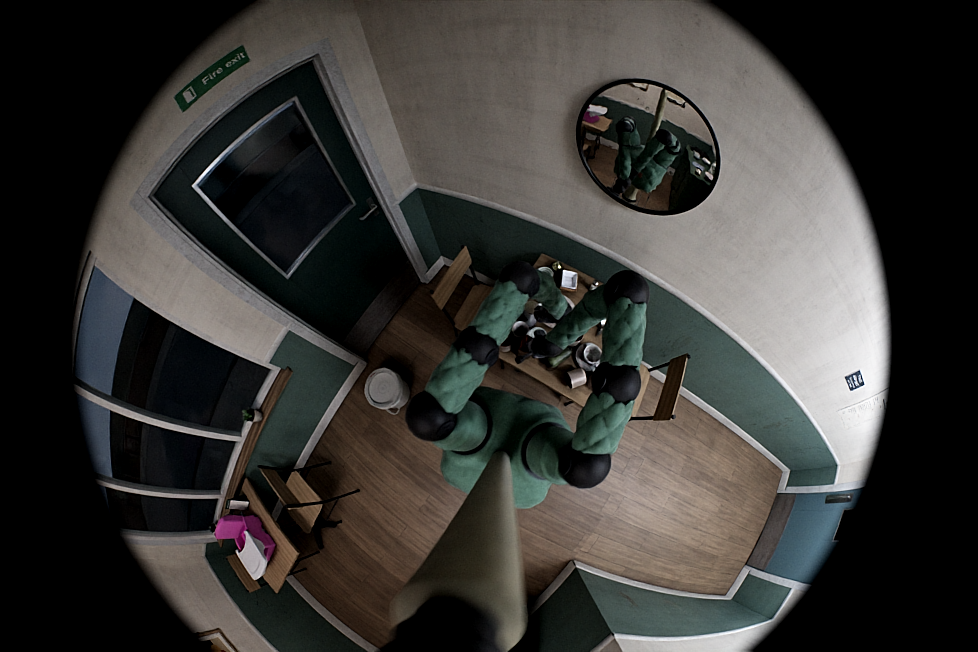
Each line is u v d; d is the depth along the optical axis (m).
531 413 0.672
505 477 0.284
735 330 0.844
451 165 1.182
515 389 1.869
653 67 0.280
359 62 0.576
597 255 1.183
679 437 1.540
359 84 0.685
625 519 1.379
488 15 0.323
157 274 0.347
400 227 1.616
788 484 0.838
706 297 0.872
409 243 1.791
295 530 1.257
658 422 1.621
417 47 0.522
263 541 0.804
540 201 1.103
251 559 0.662
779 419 0.850
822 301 0.285
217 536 0.589
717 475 1.323
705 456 1.423
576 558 1.316
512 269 0.536
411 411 0.494
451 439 0.531
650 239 0.881
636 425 1.645
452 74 0.636
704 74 0.182
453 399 0.499
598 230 1.041
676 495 1.361
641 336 0.408
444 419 0.494
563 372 1.144
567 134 0.704
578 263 1.329
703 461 1.411
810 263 0.284
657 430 1.599
